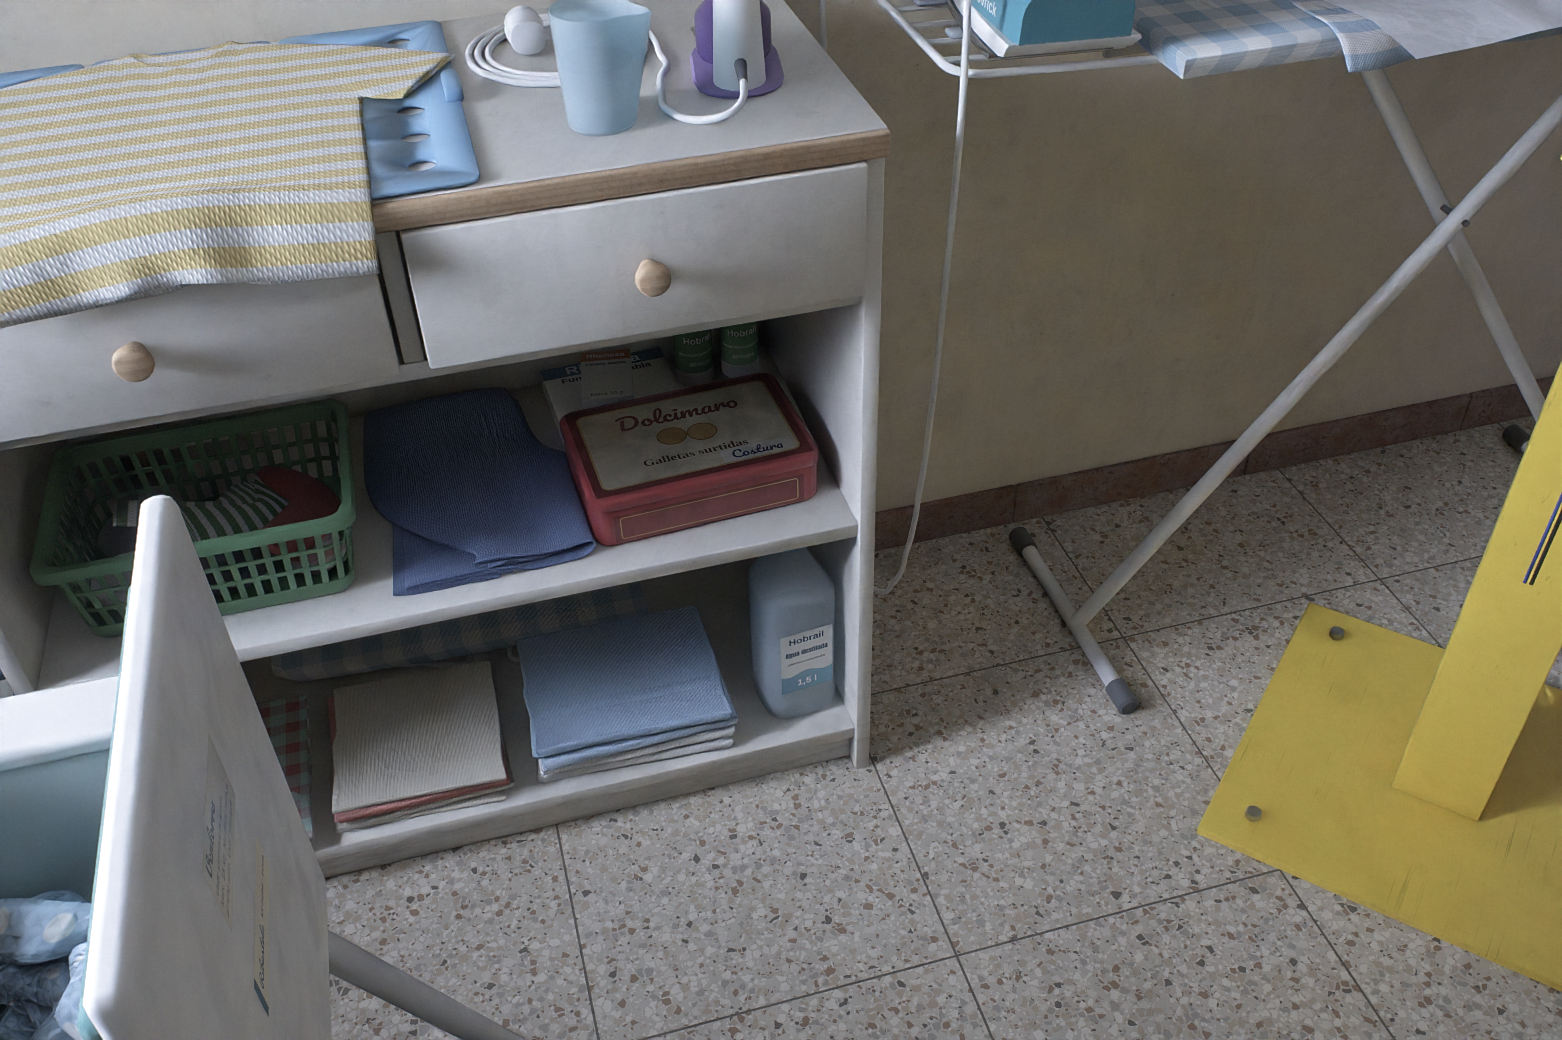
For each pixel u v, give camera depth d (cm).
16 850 87.8
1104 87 168.7
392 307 118.5
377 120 121.9
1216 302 194.8
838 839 166.2
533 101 125.6
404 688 170.9
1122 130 173.2
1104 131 172.6
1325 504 211.3
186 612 72.1
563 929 157.7
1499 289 208.2
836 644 170.8
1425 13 126.7
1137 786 171.0
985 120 167.1
